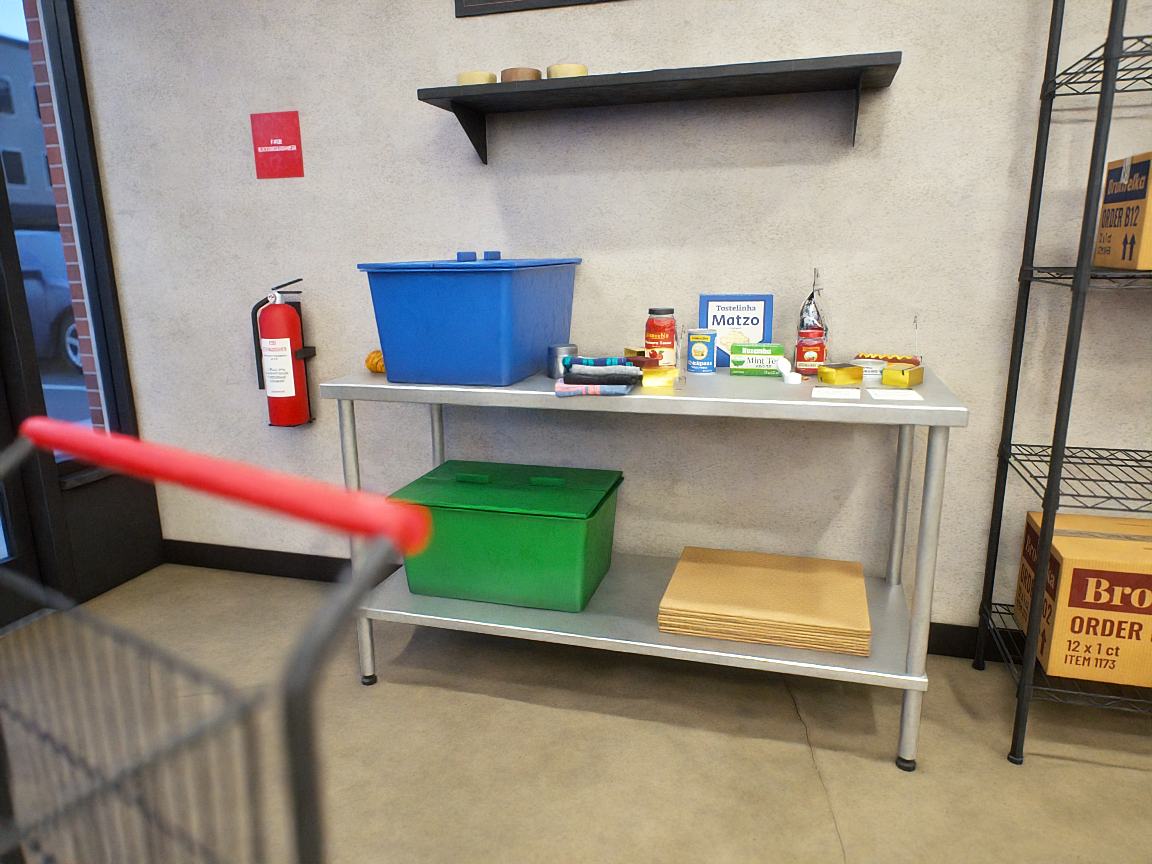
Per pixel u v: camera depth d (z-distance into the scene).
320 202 2.544
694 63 2.131
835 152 2.084
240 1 2.460
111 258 2.825
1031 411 2.097
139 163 2.704
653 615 2.064
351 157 2.477
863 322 2.163
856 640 1.838
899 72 2.000
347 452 2.037
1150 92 1.864
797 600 1.976
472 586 2.145
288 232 2.603
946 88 1.979
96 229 2.783
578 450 2.492
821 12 2.018
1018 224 2.004
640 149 2.223
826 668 1.799
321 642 0.471
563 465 2.519
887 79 1.915
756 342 2.114
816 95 2.065
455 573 2.147
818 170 2.106
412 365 1.938
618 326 2.361
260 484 0.592
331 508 0.544
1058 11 1.825
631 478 2.463
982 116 1.971
